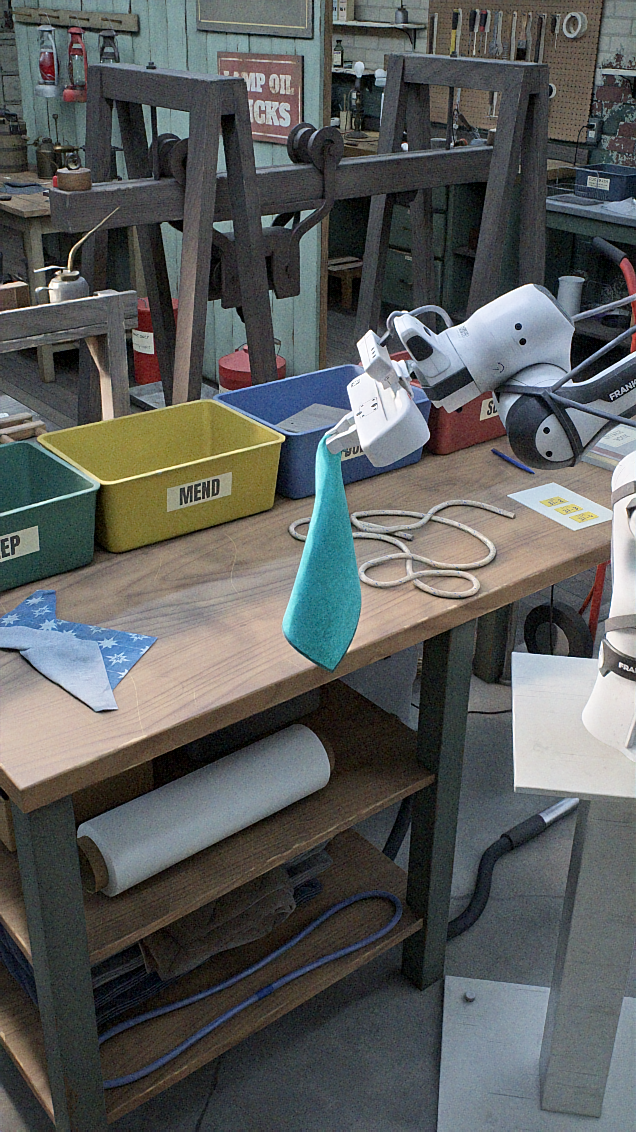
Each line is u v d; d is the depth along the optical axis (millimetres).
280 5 4249
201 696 1545
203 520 1994
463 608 1790
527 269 3204
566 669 1747
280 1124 1928
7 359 5700
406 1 6427
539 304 1302
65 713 1505
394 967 2238
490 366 1327
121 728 1476
